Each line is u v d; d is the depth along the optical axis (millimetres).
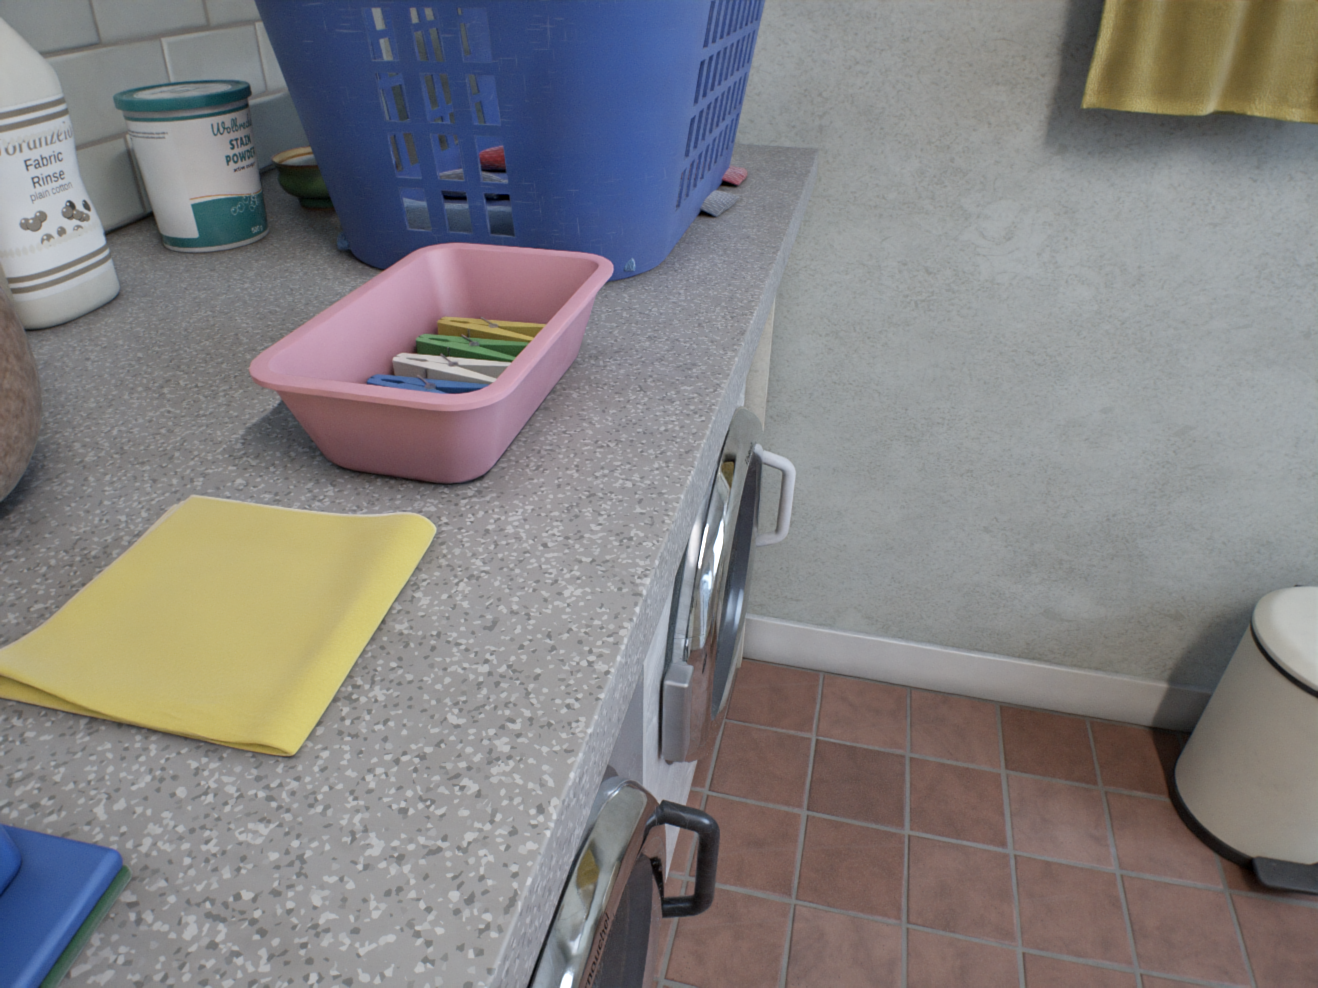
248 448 456
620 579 366
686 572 886
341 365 459
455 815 268
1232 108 918
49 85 555
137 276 688
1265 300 1076
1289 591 1193
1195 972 1104
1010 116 1043
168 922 235
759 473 1196
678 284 668
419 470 418
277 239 767
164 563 363
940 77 1040
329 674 309
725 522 904
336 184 658
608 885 528
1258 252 1049
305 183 814
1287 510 1216
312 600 344
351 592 344
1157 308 1118
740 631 1257
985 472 1307
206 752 286
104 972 222
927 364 1240
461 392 463
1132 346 1152
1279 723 1121
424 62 568
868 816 1323
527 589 360
